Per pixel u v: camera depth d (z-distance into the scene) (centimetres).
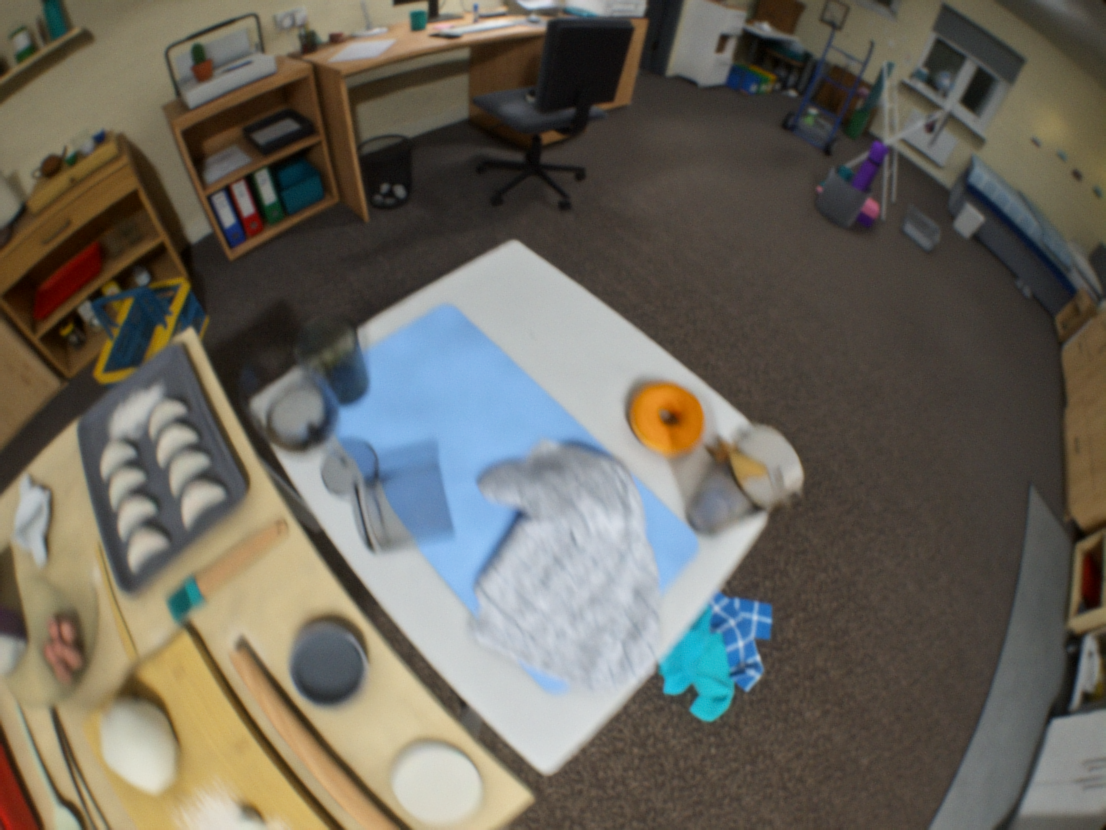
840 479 140.3
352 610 41.6
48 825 15.6
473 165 215.8
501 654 42.9
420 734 36.0
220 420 50.5
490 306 66.8
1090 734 53.4
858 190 207.8
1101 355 158.5
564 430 56.8
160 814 23.3
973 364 188.4
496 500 48.9
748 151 270.9
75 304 110.7
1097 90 127.3
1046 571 123.7
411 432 54.6
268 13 120.2
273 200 164.2
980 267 262.3
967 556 127.1
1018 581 120.9
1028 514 139.7
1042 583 120.4
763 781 88.8
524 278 70.6
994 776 77.0
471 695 40.4
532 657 42.4
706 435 58.9
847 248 221.5
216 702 32.2
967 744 87.0
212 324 148.4
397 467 52.0
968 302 223.7
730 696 97.5
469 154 222.1
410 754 34.2
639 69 350.4
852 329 182.7
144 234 129.9
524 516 50.7
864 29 312.8
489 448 54.6
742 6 326.9
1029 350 214.4
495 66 202.0
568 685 41.5
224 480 46.4
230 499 45.3
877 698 100.3
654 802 86.3
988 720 90.7
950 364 183.7
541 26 164.8
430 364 60.0
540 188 208.2
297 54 136.3
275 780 29.4
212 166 142.0
